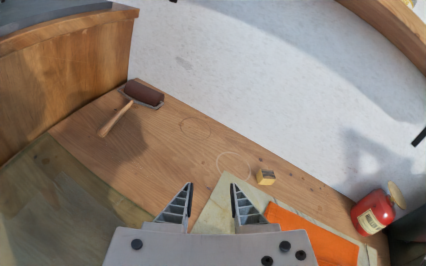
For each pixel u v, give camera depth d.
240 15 0.345
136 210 0.281
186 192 0.152
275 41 0.348
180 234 0.092
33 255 0.162
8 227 0.164
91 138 0.341
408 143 0.313
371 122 0.341
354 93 0.331
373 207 0.350
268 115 0.447
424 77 0.230
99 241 0.224
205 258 0.080
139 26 0.443
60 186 0.253
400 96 0.280
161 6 0.391
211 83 0.461
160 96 0.441
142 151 0.365
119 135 0.372
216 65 0.429
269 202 0.368
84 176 0.284
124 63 0.485
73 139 0.323
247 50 0.382
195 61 0.444
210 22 0.376
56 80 0.302
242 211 0.138
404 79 0.259
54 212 0.221
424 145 0.290
